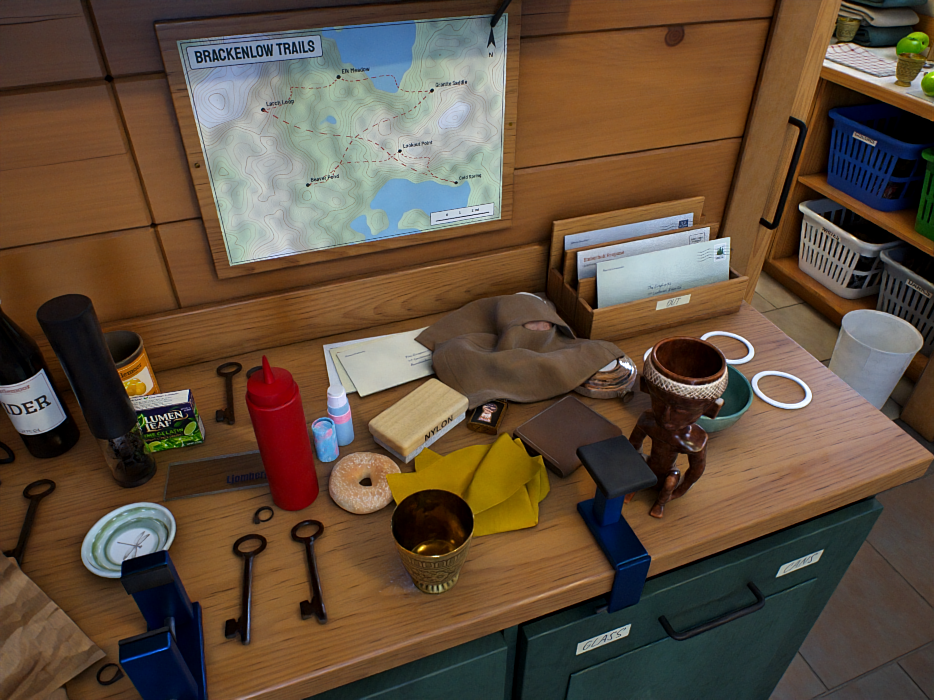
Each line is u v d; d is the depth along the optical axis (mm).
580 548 736
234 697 606
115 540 729
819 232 2551
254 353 1006
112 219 841
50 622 643
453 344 958
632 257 1014
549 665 826
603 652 861
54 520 760
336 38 796
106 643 645
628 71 977
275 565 717
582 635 809
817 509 805
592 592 721
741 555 857
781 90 1074
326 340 1032
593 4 899
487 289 1096
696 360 721
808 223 2590
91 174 801
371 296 1024
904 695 1482
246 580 691
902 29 2501
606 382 919
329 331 1034
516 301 1014
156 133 802
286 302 978
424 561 630
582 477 816
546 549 735
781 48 1027
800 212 2676
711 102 1060
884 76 2182
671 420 693
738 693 1163
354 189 916
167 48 740
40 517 763
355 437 868
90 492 793
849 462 836
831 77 2257
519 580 704
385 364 976
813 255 2621
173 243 886
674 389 664
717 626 851
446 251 1046
